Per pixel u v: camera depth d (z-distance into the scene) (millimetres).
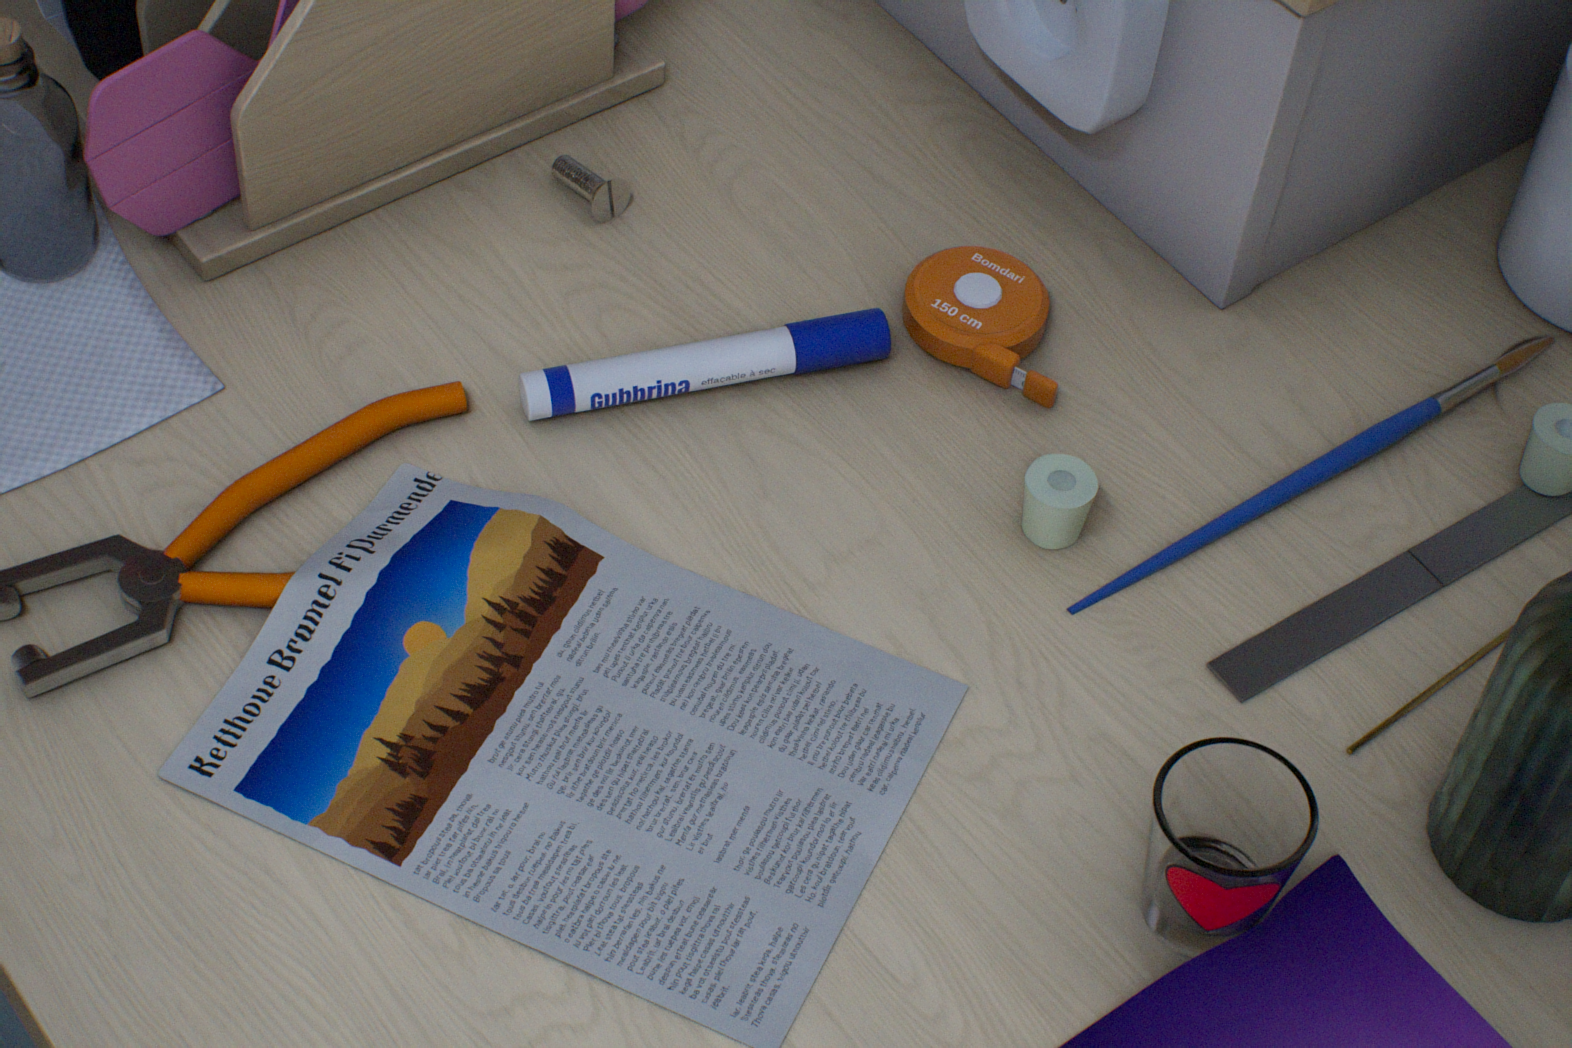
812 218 961
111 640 807
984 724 820
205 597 823
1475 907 789
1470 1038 759
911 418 901
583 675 821
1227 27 870
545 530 845
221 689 808
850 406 903
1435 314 951
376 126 923
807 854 785
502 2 920
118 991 741
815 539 864
